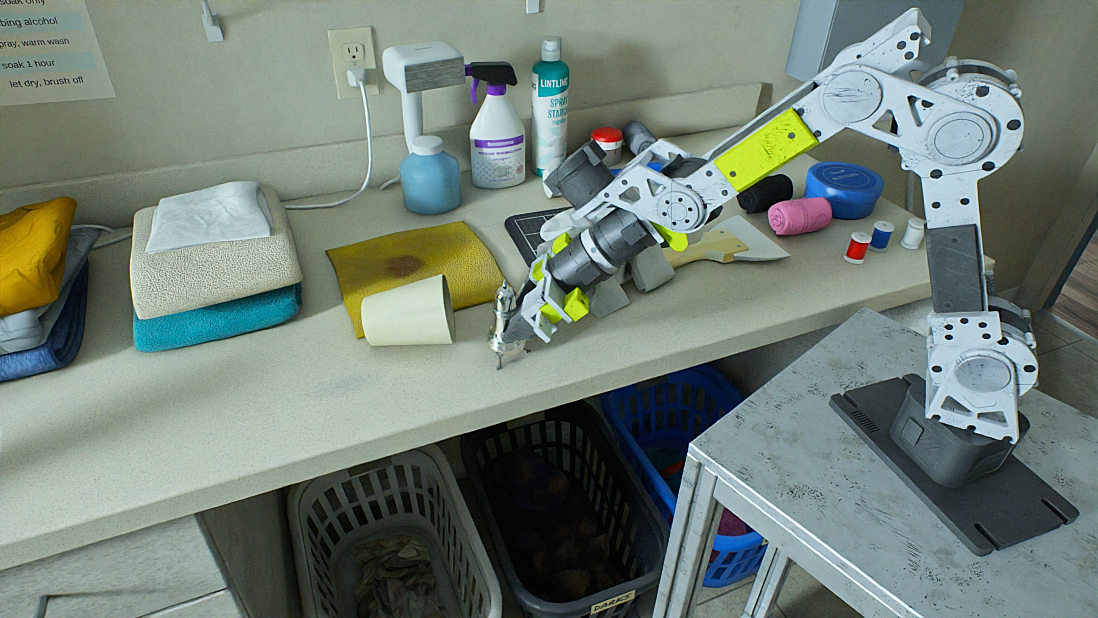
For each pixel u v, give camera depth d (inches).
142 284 31.09
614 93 51.92
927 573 23.49
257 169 43.89
